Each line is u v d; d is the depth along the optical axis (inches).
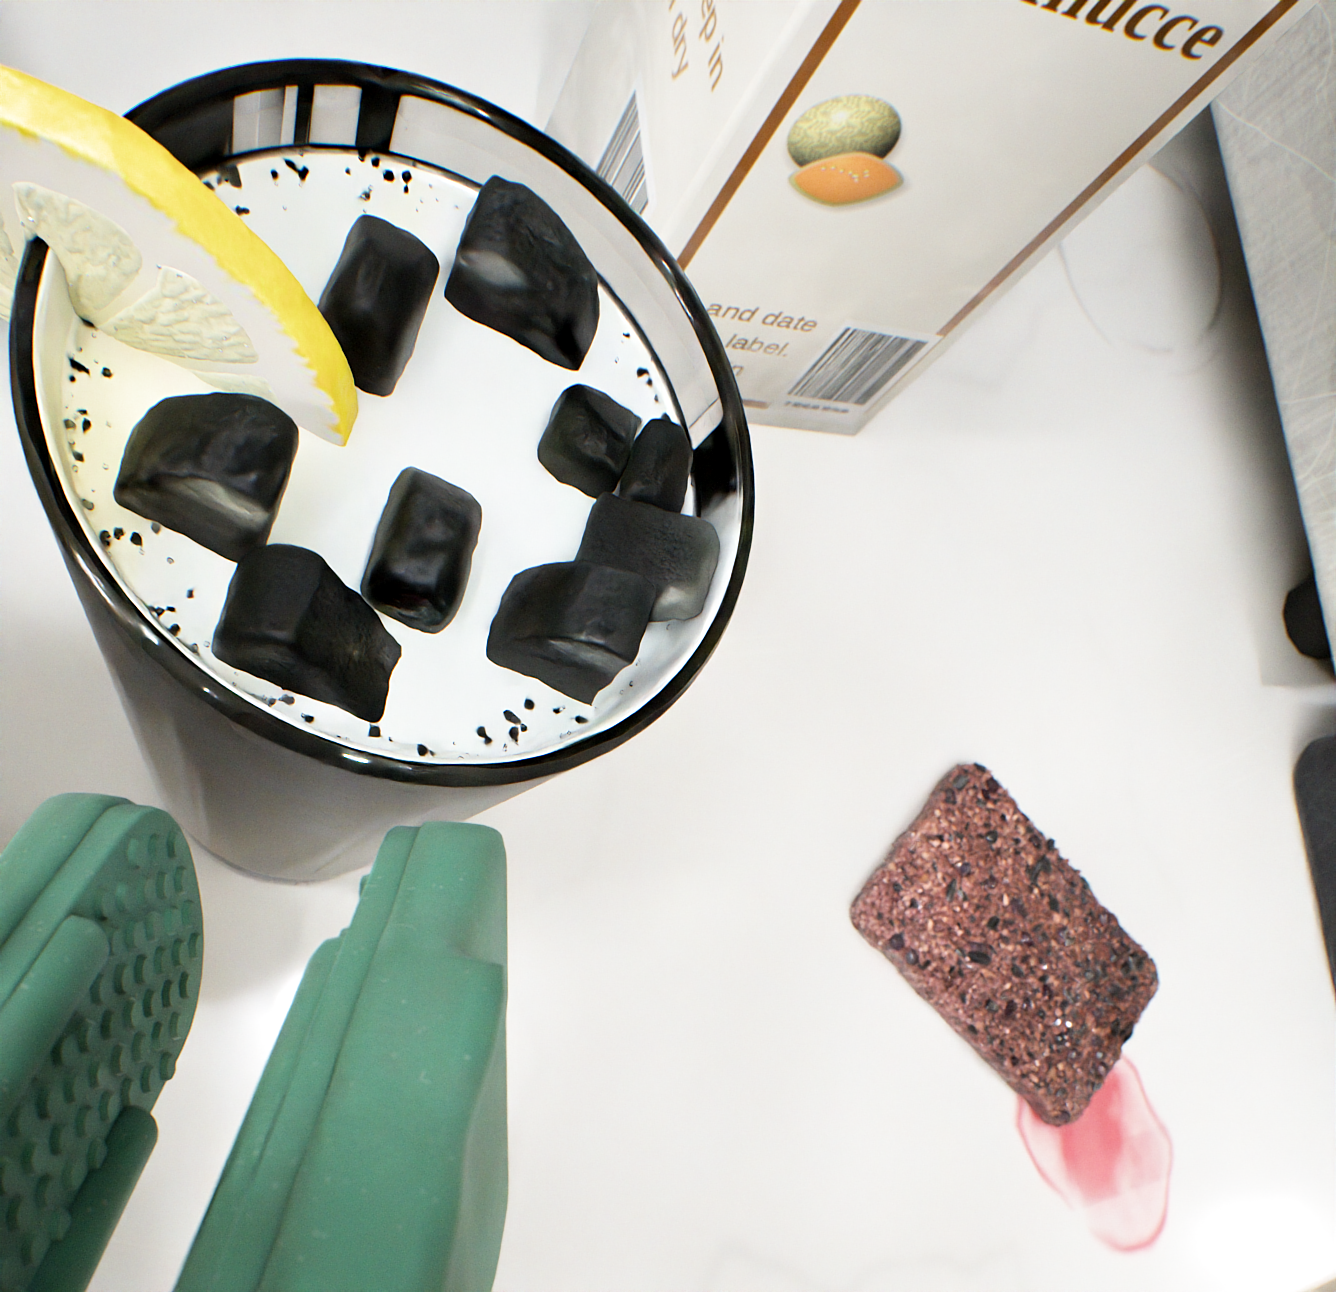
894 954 13.17
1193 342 16.17
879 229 10.10
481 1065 3.55
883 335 11.69
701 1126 12.35
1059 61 8.45
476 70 12.09
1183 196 16.31
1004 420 14.67
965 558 14.27
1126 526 15.40
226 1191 3.14
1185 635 15.71
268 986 10.69
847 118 8.80
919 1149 13.44
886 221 10.01
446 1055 3.55
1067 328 15.22
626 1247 11.93
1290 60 13.70
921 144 9.15
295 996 3.83
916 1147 13.43
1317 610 15.96
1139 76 8.67
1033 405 14.89
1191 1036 15.27
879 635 13.68
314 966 3.89
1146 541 15.53
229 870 10.62
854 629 13.54
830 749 13.30
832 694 13.36
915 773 13.76
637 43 9.96
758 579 13.07
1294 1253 15.80
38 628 10.10
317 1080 3.45
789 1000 12.88
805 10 7.81
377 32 11.67
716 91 8.87
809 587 13.33
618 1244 11.90
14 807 9.94
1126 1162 14.68
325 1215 3.03
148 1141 4.49
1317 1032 16.25
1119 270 15.69
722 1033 12.52
